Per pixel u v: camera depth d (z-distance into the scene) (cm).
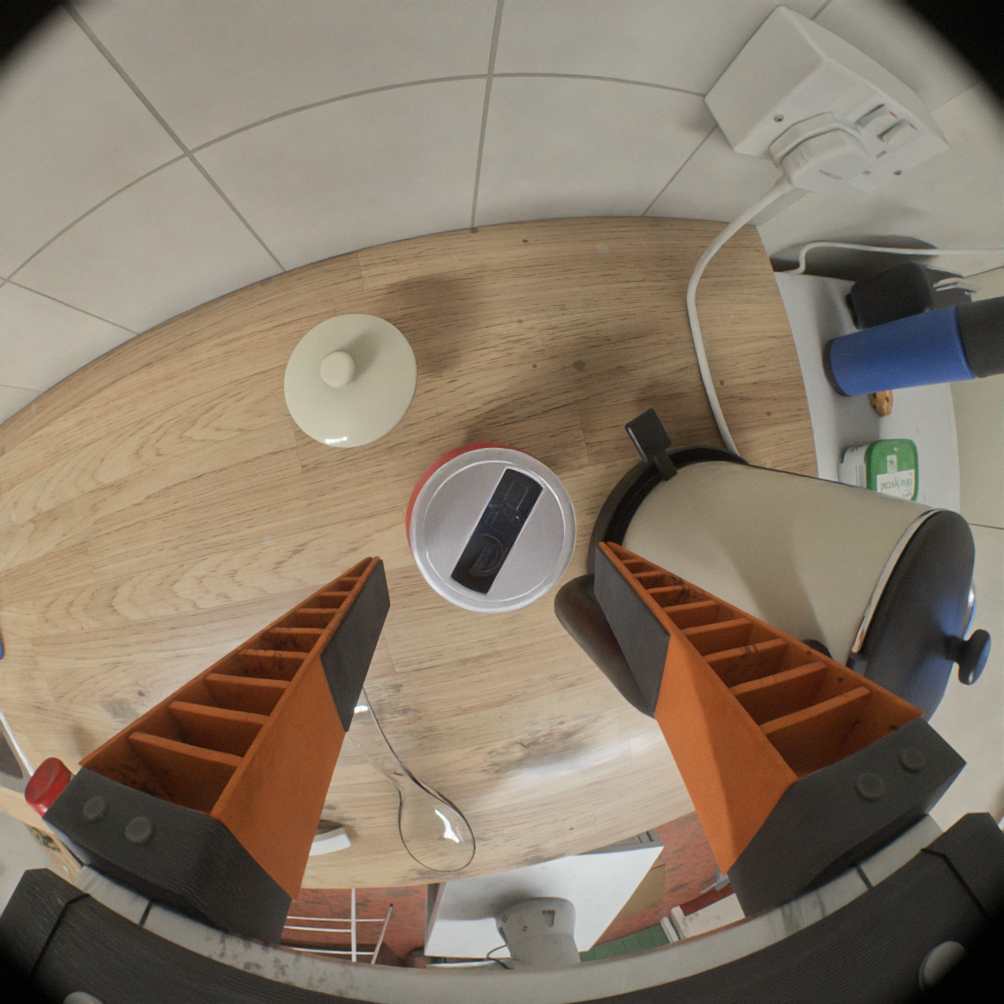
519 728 31.3
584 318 28.7
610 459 29.8
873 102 6.7
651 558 23.3
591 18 8.7
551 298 28.4
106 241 13.8
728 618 7.7
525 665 30.7
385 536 29.0
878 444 32.3
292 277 26.6
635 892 144.4
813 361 37.2
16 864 52.4
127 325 23.2
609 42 10.1
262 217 18.9
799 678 5.2
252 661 7.1
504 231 27.6
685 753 6.2
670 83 12.5
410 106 13.6
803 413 31.1
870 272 40.0
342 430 21.2
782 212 27.0
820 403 37.7
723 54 9.6
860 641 9.5
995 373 15.9
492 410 28.8
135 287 19.4
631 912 146.9
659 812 33.9
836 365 35.0
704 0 6.4
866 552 10.7
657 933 145.4
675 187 23.4
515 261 27.9
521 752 31.5
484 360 28.5
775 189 15.5
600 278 28.5
